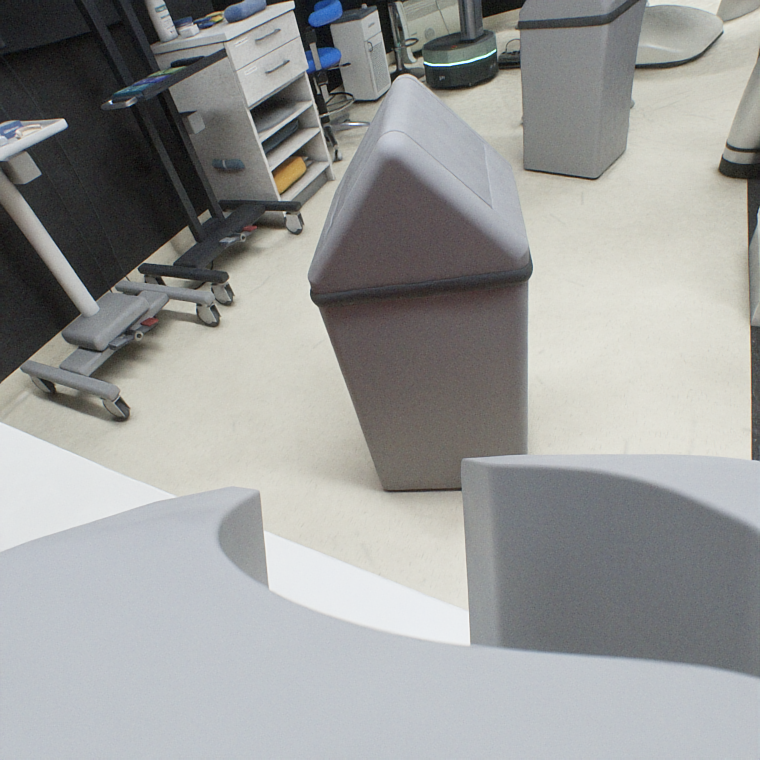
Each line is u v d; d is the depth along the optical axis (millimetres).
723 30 3156
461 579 1105
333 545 1227
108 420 1742
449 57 3294
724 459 55
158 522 52
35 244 1617
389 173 703
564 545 63
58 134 1895
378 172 705
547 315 1647
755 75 1798
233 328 1977
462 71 3343
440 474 1213
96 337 1718
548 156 2259
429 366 960
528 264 797
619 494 53
